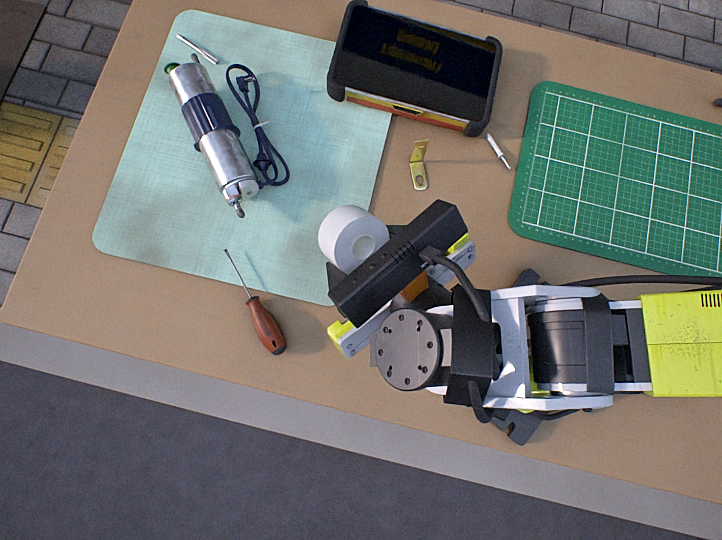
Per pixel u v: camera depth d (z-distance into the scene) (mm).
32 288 558
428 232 360
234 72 628
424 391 556
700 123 649
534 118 637
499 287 587
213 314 562
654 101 656
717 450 558
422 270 370
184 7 650
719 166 636
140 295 563
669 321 293
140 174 591
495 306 321
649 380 293
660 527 1231
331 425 1244
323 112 622
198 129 552
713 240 612
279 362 554
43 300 556
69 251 570
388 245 369
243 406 1243
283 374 552
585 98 648
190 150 601
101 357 1251
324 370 555
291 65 634
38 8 1461
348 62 597
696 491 547
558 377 304
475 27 667
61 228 575
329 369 556
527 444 549
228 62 631
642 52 1544
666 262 602
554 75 656
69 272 564
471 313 306
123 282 565
